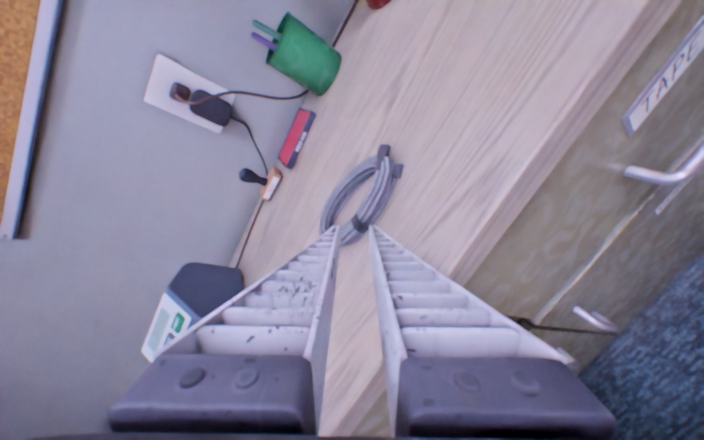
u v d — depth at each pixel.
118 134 0.440
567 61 0.150
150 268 0.567
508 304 0.258
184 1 0.398
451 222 0.181
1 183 0.397
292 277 0.102
